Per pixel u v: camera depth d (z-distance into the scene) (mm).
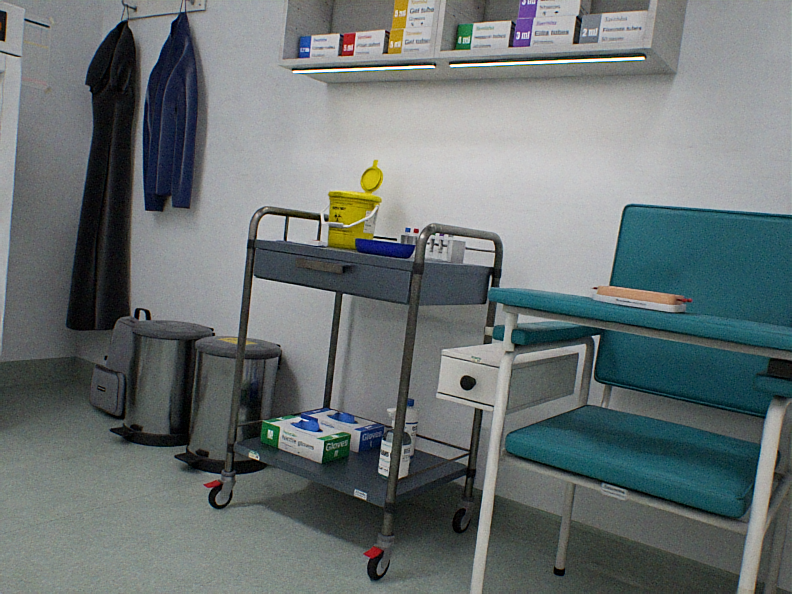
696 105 1877
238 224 2821
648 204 1945
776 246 1660
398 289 1801
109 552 1793
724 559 1841
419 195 2353
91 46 3282
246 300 2093
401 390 1786
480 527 1521
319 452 2041
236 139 2826
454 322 2281
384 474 1954
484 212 2221
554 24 1885
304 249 1973
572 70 1983
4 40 2373
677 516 1905
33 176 3150
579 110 2052
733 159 1828
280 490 2344
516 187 2161
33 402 3002
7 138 2425
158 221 3093
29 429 2654
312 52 2356
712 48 1855
